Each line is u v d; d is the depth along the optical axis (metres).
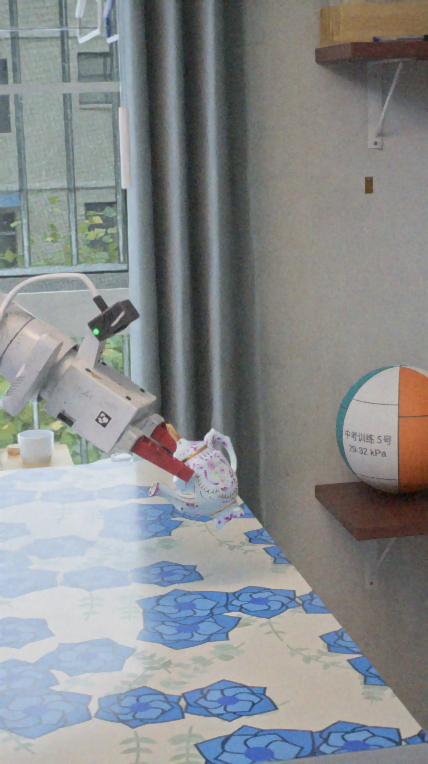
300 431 2.289
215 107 1.987
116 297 2.673
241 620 1.285
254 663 1.185
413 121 2.223
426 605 2.398
